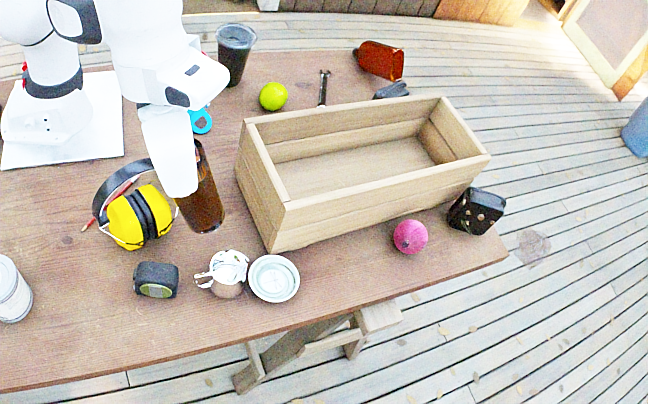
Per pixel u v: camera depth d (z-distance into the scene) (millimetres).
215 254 850
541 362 1800
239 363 1483
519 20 3781
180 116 495
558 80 3330
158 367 1394
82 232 792
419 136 1135
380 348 1656
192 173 489
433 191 962
